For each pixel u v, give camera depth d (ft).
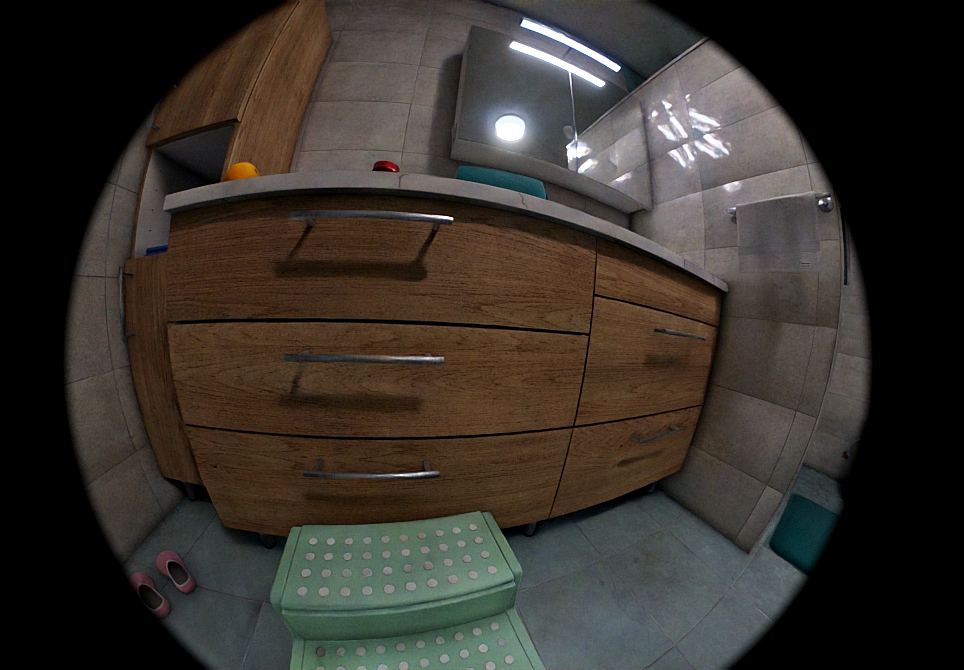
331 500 1.316
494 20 1.845
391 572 0.950
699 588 1.107
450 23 1.764
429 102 2.143
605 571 1.555
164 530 1.053
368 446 1.303
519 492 1.645
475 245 1.213
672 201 2.332
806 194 0.693
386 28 1.614
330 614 0.679
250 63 0.766
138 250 0.966
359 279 1.114
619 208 2.999
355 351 1.183
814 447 2.005
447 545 1.172
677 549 1.594
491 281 1.274
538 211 1.183
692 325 1.799
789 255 1.007
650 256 1.507
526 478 1.628
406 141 2.232
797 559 0.791
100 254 0.613
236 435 1.087
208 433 1.030
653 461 2.056
